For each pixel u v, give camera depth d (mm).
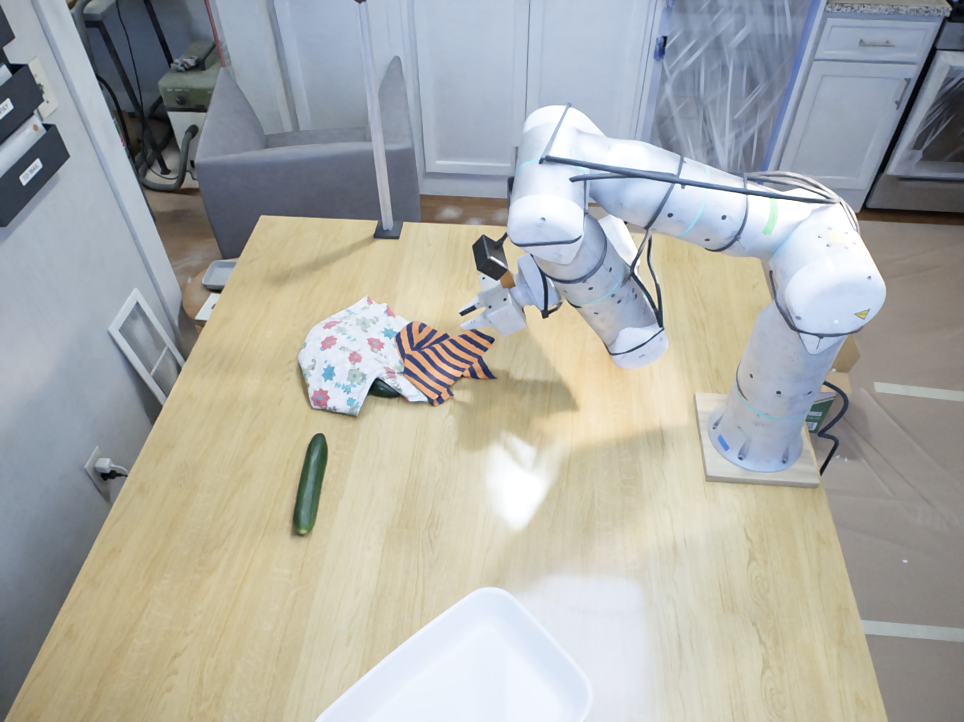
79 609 1068
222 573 1107
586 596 1078
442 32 2828
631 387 1365
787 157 3094
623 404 1336
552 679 982
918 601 2002
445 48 2873
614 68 2867
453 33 2827
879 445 2375
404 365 1395
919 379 2577
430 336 1455
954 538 2136
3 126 1431
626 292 1106
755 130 2921
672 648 1024
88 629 1047
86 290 1800
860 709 964
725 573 1102
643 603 1070
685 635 1036
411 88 3028
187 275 3005
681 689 985
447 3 2747
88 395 1836
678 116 2959
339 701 916
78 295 1770
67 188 1702
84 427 1827
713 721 956
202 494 1206
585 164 871
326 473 1234
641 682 992
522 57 2868
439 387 1351
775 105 2878
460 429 1298
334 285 1574
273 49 2861
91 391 1847
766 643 1027
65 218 1702
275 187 2349
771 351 1059
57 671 1006
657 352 1227
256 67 2843
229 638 1037
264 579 1100
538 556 1124
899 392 2532
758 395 1122
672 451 1262
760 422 1152
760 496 1197
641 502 1191
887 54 2752
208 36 3607
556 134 925
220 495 1205
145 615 1062
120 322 1941
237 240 2474
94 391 1860
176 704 975
